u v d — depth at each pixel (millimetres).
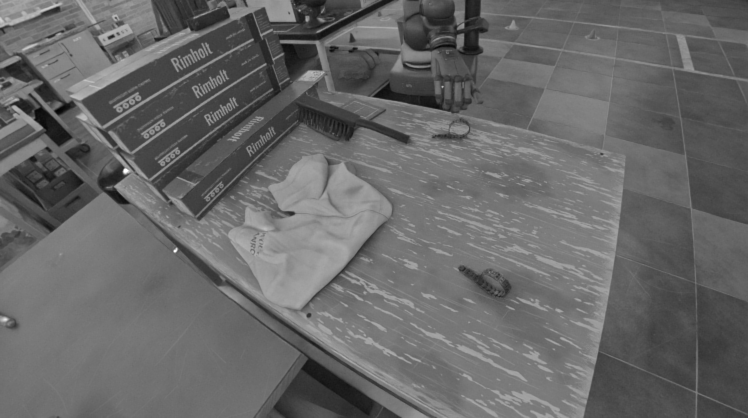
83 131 3262
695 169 1555
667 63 2409
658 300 1129
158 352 452
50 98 4028
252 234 571
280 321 1124
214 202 681
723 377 910
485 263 495
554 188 578
